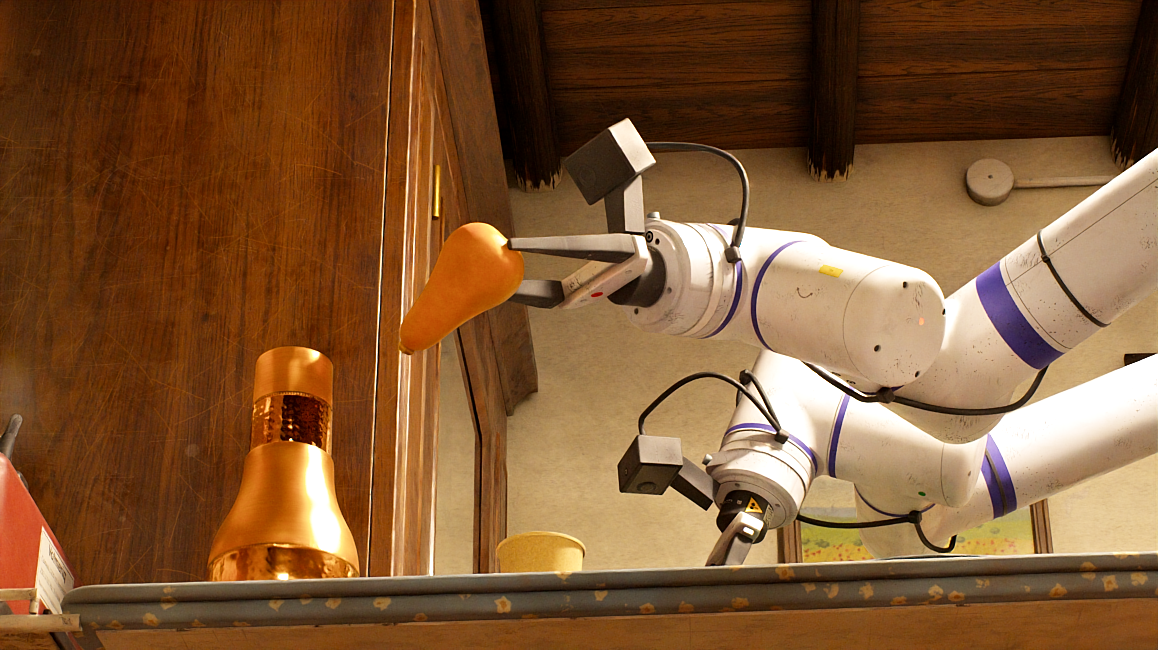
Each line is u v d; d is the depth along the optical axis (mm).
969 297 1953
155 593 1455
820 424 2258
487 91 2875
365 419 2227
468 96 2844
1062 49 3548
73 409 2253
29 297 2325
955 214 3686
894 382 1859
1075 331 1921
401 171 2375
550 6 3450
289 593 1451
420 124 2469
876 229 3680
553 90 3636
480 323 3107
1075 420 2372
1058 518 3399
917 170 3733
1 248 2358
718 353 3581
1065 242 1903
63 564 1675
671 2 3444
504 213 3109
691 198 3734
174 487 2201
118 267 2337
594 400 3554
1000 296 1930
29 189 2395
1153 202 1860
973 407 1975
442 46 2698
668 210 3724
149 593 1455
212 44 2478
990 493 2364
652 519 3442
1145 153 3660
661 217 3718
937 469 2224
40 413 2253
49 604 1634
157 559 2163
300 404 1733
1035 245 1927
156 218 2365
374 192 2364
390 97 2426
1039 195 3695
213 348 2279
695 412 3531
